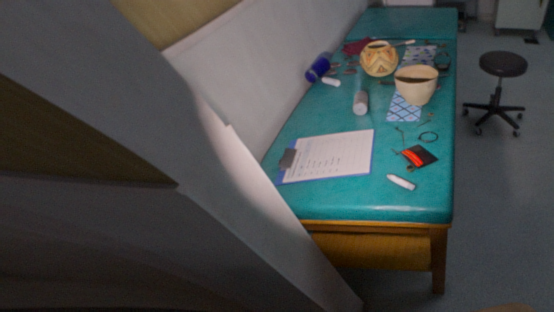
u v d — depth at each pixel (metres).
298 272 0.685
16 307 1.190
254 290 0.745
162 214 0.395
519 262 1.415
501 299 1.314
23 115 0.266
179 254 0.543
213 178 0.387
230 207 0.428
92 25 0.273
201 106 0.359
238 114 0.735
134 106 0.291
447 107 0.937
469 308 1.295
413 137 0.843
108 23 0.282
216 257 0.544
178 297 0.958
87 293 0.948
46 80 0.247
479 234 1.505
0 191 0.373
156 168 0.311
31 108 0.257
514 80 2.429
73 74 0.259
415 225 0.757
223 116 0.684
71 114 0.256
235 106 0.721
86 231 0.483
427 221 0.734
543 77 2.483
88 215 0.413
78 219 0.428
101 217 0.416
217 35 0.660
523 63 1.566
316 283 0.795
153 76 0.308
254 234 0.499
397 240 1.185
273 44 0.857
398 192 0.725
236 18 0.715
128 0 0.520
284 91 0.944
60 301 1.081
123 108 0.284
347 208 0.711
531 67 2.598
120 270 0.690
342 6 1.364
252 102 0.786
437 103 0.951
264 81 0.830
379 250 1.161
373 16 1.531
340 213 0.723
